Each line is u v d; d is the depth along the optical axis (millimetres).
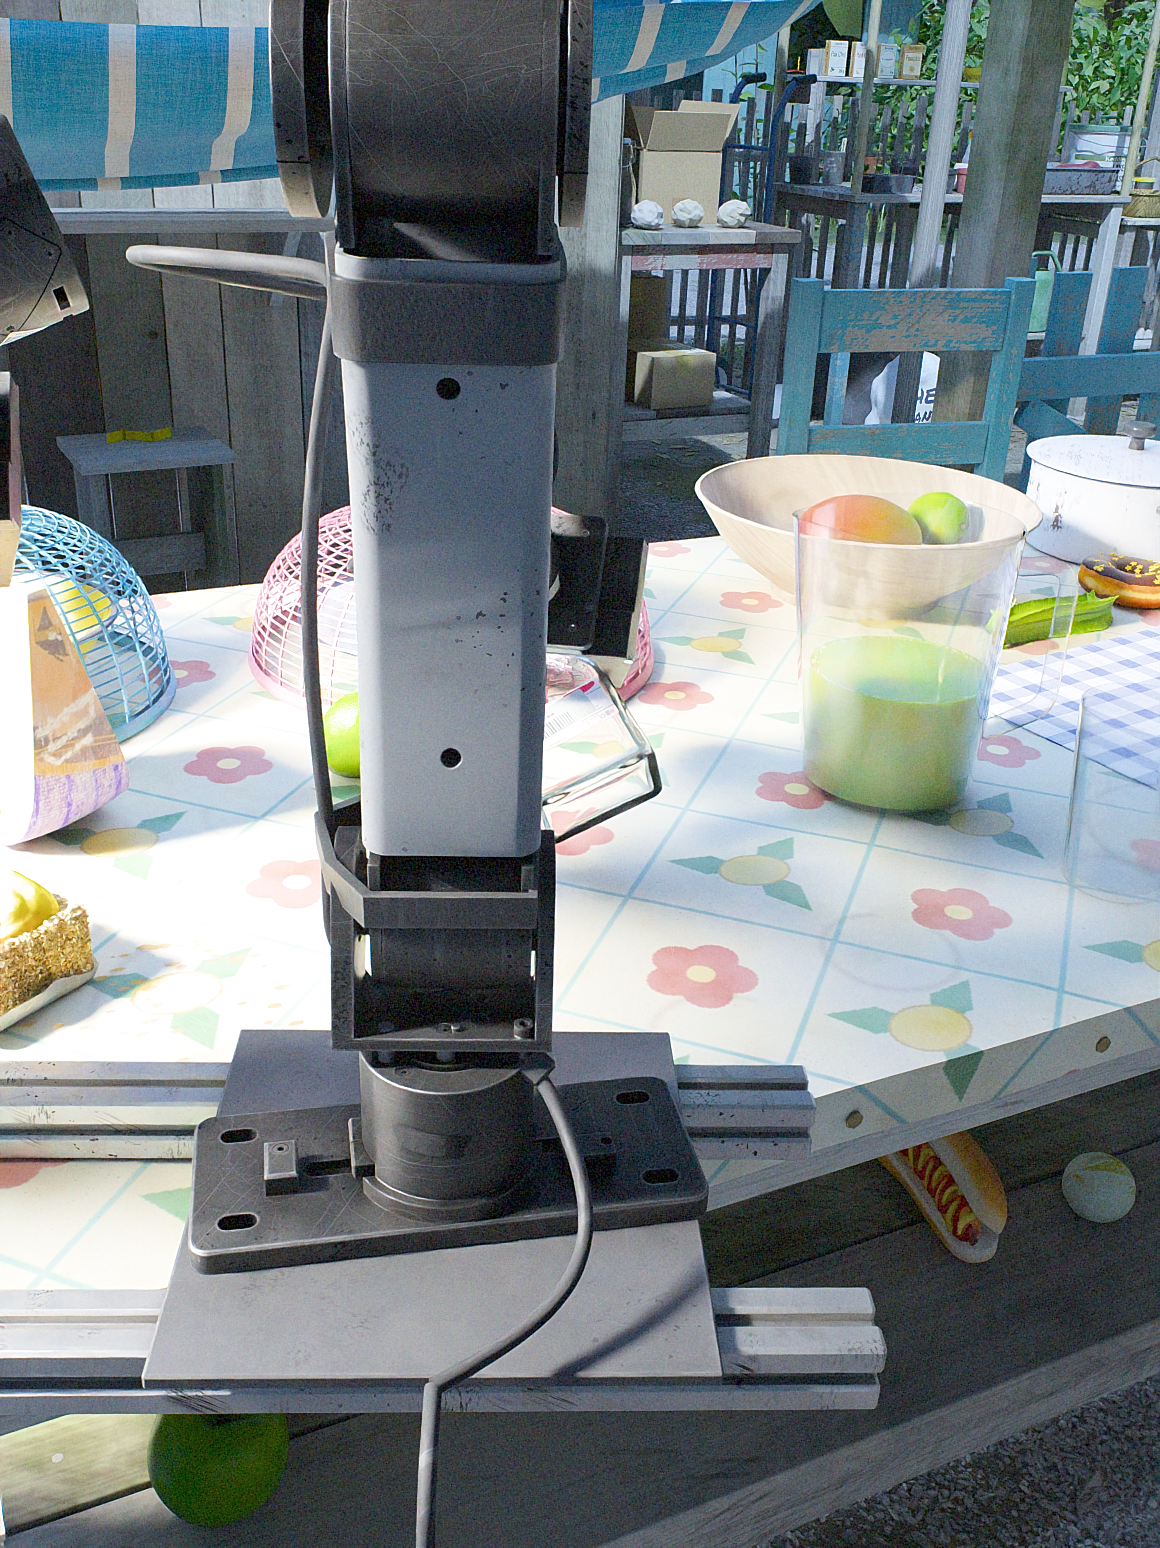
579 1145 508
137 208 2999
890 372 5146
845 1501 1161
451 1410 501
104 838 861
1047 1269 1022
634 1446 877
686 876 846
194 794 917
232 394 3259
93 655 1119
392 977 501
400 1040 504
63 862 833
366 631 447
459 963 496
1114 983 764
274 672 1102
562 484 3706
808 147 5695
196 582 3346
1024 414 2603
